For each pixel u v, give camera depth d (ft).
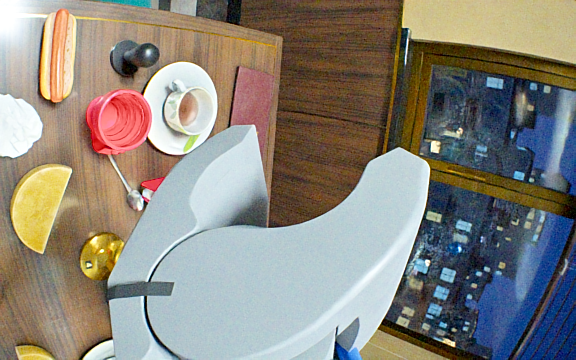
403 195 0.334
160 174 1.876
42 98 1.187
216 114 2.131
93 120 1.240
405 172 0.376
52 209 1.268
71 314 1.524
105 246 1.603
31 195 1.173
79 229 1.499
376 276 0.261
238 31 2.076
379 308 0.355
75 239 1.488
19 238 1.221
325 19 3.845
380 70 3.569
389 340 4.310
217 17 4.725
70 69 1.183
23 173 1.190
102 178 1.557
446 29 3.012
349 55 3.767
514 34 2.563
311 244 0.286
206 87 1.935
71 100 1.310
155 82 1.623
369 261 0.265
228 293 0.257
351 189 4.152
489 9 2.656
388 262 0.268
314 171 4.457
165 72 1.656
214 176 0.417
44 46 1.063
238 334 0.228
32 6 1.011
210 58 1.952
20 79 1.076
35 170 1.191
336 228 0.297
